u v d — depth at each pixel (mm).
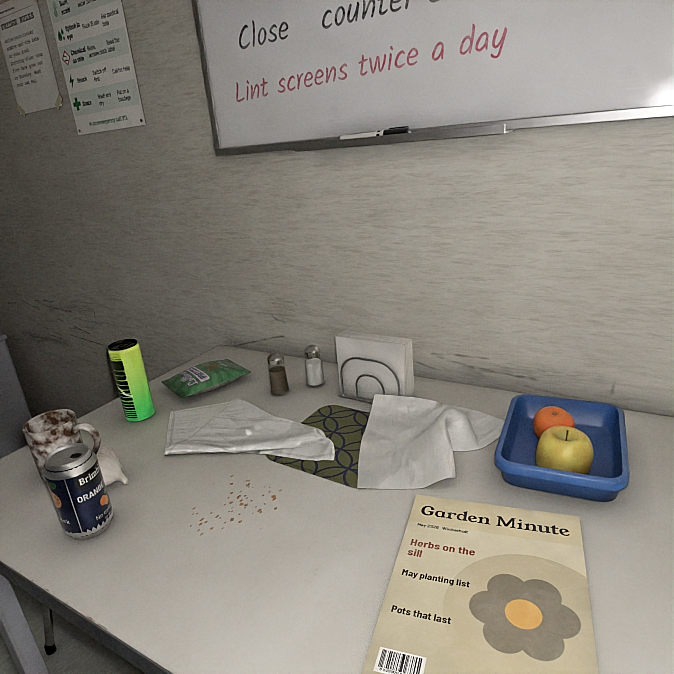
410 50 881
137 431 979
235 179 1189
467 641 510
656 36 706
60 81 1380
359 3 897
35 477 862
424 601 559
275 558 644
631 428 838
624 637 502
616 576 571
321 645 526
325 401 1024
